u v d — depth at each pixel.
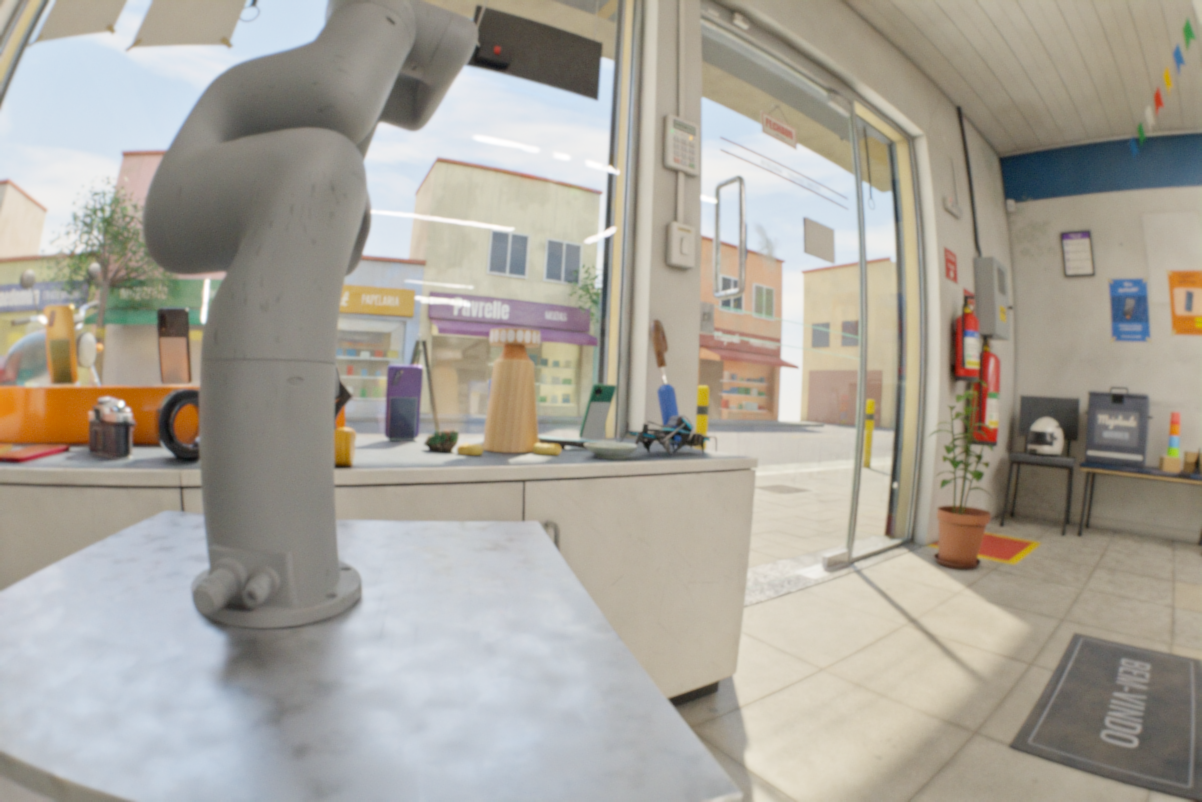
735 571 1.063
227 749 0.142
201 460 0.260
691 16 1.419
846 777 0.790
